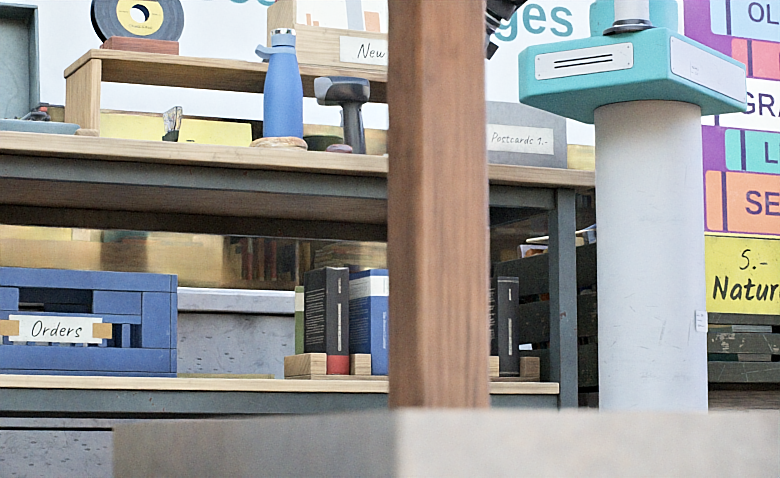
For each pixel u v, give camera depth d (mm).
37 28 3330
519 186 3012
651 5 2794
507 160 3016
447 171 935
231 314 3783
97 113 3145
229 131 3344
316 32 3361
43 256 7588
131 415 3259
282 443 606
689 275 2733
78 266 7648
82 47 3974
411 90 940
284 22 3391
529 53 2727
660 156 2738
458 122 940
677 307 2716
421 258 924
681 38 2647
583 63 2672
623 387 2718
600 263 2784
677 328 2712
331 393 2830
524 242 5324
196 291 3986
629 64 2629
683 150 2751
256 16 4158
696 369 2724
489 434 532
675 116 2751
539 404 2983
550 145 3051
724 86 2770
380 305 2921
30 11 3353
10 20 3374
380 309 2921
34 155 2674
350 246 6526
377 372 2908
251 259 5135
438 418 526
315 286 2938
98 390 2673
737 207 4670
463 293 931
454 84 942
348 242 6544
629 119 2754
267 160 2786
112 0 3287
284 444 604
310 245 6884
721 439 566
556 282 3022
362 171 2855
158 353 2820
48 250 7600
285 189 2834
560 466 541
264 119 3120
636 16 2643
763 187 4712
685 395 2705
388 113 965
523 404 2971
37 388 2635
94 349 2774
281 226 3422
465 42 947
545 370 3396
